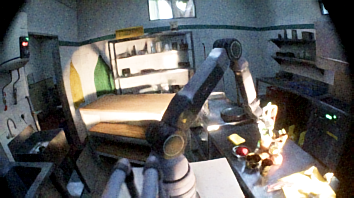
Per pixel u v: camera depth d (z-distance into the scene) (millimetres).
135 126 2074
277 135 983
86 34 2851
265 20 2920
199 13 3036
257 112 650
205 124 1283
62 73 2218
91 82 3211
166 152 433
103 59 3078
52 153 1125
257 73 3665
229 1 2989
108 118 2247
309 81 2111
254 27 3257
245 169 749
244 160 818
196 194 601
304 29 1899
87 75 3146
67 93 2375
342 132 1043
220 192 640
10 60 756
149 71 2972
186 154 2358
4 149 831
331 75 1577
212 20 3114
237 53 488
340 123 1078
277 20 2534
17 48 791
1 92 867
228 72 3560
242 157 846
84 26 2780
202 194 647
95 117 2238
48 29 1684
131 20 2914
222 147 972
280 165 707
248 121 1264
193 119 467
